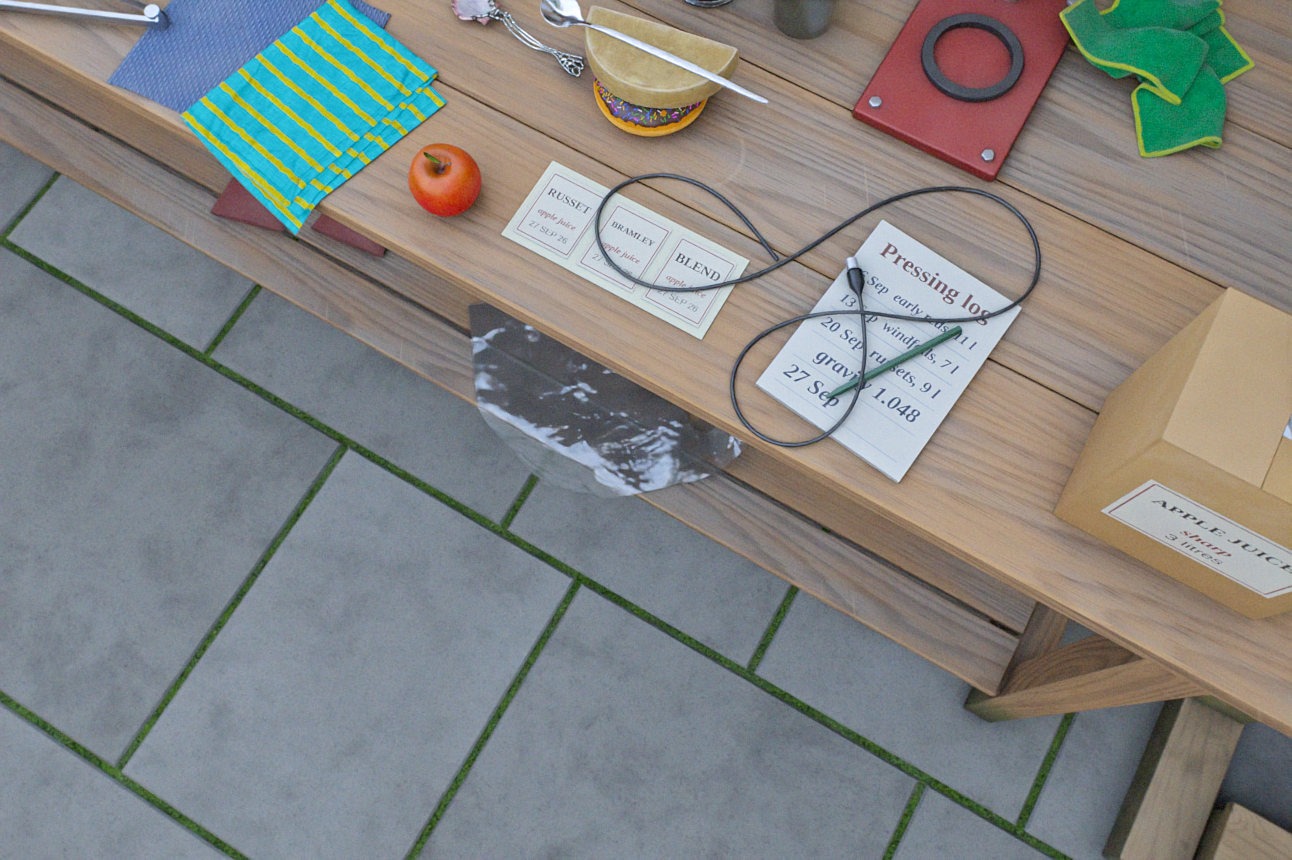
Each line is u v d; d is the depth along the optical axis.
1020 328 0.916
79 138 1.726
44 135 1.728
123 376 1.826
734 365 0.903
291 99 0.987
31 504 1.755
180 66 1.005
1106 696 1.162
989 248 0.941
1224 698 0.834
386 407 1.806
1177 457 0.681
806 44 1.011
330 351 1.839
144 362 1.834
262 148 0.971
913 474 0.875
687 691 1.653
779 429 0.888
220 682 1.660
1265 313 0.698
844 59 1.005
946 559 1.497
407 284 1.638
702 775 1.613
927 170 0.966
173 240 1.908
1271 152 0.970
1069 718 1.641
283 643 1.679
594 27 0.943
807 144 0.976
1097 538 0.857
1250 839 1.466
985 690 1.441
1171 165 0.966
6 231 1.923
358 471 1.768
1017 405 0.893
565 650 1.674
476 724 1.638
